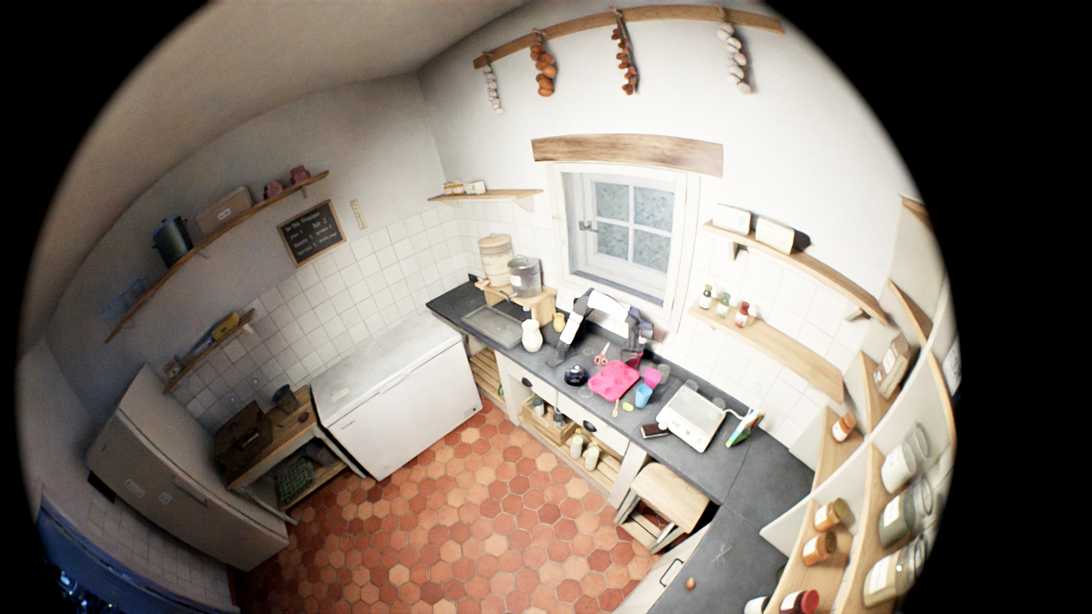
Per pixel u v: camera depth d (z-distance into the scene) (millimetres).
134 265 744
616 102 703
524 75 859
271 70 479
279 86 666
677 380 1292
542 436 2100
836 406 544
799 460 775
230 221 1028
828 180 252
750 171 502
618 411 1252
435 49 921
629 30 382
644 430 1105
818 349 583
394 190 1755
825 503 386
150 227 730
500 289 1838
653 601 744
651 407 1222
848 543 262
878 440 203
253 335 1619
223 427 1554
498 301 2150
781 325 707
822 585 249
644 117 673
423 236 2093
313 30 345
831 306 470
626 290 1408
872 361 332
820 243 412
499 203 1662
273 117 930
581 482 1906
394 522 1948
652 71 488
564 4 401
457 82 1133
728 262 793
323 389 1860
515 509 1871
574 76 719
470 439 2372
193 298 1195
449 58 1001
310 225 1526
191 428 1374
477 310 2069
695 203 756
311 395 2144
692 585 641
